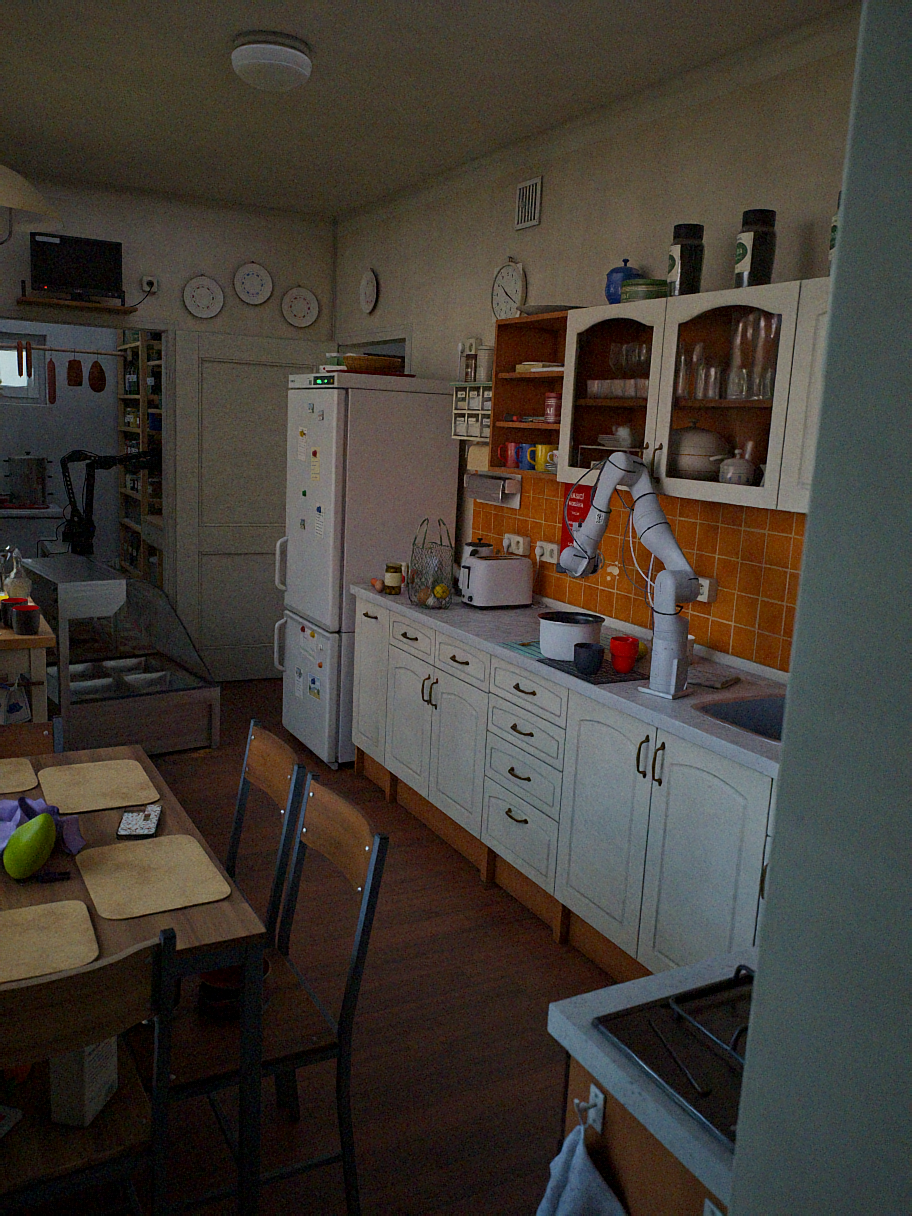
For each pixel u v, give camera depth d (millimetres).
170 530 5665
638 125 3426
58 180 5075
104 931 1576
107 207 5207
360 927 1835
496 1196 2062
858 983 717
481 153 4246
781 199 2890
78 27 3049
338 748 4479
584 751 2884
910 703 669
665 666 2715
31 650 3160
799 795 757
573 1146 1191
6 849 1705
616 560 3633
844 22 2674
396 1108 2311
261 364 5640
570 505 3790
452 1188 2078
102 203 5192
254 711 5335
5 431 7161
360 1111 2295
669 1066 1115
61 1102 1589
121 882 1735
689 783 2496
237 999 1878
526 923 3201
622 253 3533
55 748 2418
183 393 5479
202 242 5464
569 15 2784
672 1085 1083
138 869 1787
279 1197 2031
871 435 686
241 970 1621
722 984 1269
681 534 3321
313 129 4013
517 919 3225
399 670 3968
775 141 2900
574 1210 1163
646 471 2911
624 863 2743
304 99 3636
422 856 3657
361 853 1916
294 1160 2134
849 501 704
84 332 7289
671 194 3297
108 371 7416
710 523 3200
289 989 2008
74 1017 1384
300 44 3059
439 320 4747
